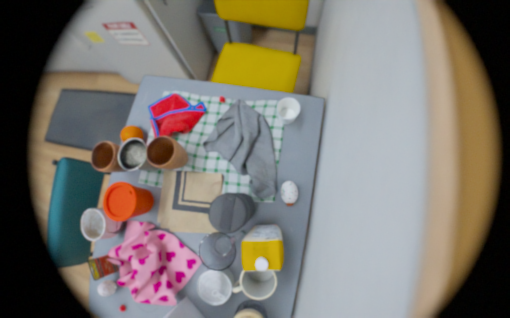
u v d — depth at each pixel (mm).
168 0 854
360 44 347
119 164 505
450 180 95
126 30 865
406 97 179
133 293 476
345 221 287
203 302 506
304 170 566
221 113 613
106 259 507
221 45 1349
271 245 351
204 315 499
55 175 532
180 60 1118
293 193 513
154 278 490
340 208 320
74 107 1482
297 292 524
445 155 100
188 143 598
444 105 105
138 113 629
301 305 444
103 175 701
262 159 563
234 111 595
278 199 553
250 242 354
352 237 251
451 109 102
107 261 507
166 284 474
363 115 288
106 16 774
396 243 157
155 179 580
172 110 609
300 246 526
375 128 241
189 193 563
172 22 929
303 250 566
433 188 106
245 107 586
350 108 358
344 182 324
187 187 566
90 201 643
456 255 84
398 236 157
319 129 589
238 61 942
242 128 562
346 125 367
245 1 712
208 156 587
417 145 154
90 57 1208
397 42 207
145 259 477
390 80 217
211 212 395
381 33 255
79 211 601
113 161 483
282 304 497
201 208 554
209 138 586
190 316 456
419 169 147
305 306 406
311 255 456
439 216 97
